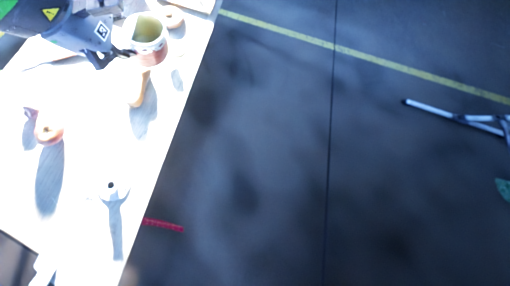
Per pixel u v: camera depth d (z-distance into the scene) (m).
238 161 1.192
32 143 0.588
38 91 0.657
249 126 1.279
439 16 1.645
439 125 1.272
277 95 1.366
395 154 1.202
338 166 1.176
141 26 0.461
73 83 0.668
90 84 0.666
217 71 1.447
